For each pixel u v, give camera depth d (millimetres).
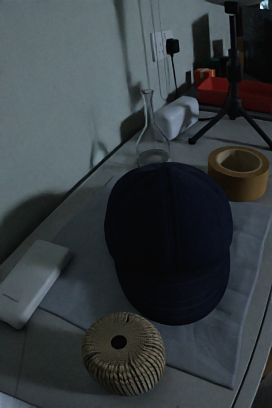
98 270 385
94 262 397
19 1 320
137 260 331
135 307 313
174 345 288
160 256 316
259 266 354
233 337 284
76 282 372
